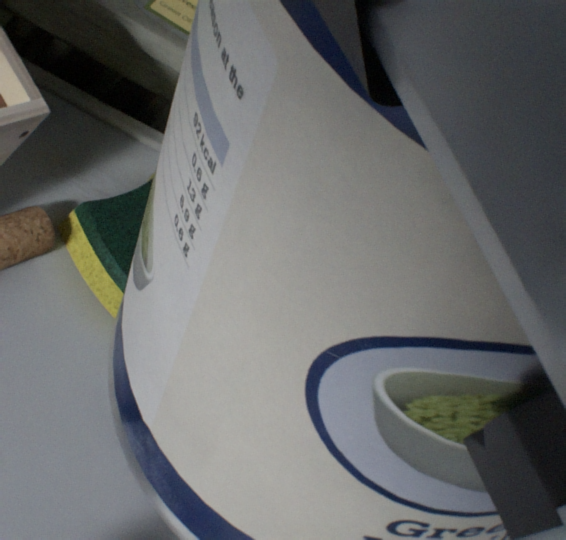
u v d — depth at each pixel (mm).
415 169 96
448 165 60
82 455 538
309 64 98
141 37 624
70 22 623
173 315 144
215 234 126
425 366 114
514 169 53
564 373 56
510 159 53
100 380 564
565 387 57
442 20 54
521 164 52
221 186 120
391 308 109
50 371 549
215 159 120
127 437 177
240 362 133
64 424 540
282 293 119
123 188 632
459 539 149
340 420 128
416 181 96
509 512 99
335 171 102
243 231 119
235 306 128
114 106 685
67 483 527
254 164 113
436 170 94
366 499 139
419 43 57
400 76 62
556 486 90
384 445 128
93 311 581
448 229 98
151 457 169
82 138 632
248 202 116
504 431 94
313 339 120
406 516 141
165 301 146
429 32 56
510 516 99
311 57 98
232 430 144
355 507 142
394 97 70
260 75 106
